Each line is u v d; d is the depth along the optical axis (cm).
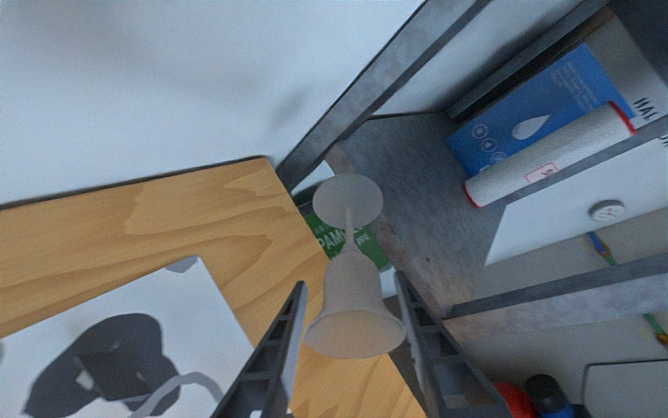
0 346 14.8
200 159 26.5
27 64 11.6
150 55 14.3
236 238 26.3
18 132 14.0
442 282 35.1
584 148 43.4
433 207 43.3
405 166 43.5
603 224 79.8
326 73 25.4
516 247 91.0
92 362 16.4
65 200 19.4
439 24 23.5
